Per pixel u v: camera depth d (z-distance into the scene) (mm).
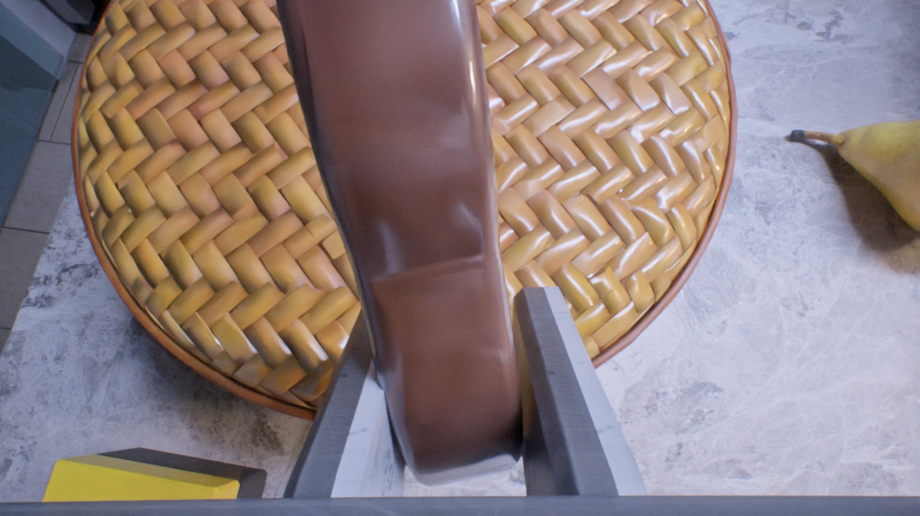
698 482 245
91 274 278
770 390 255
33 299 275
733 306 266
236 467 243
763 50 305
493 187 59
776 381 256
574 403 66
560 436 61
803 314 264
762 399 254
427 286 65
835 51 304
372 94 51
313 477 55
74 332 270
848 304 265
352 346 81
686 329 264
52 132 1107
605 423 62
